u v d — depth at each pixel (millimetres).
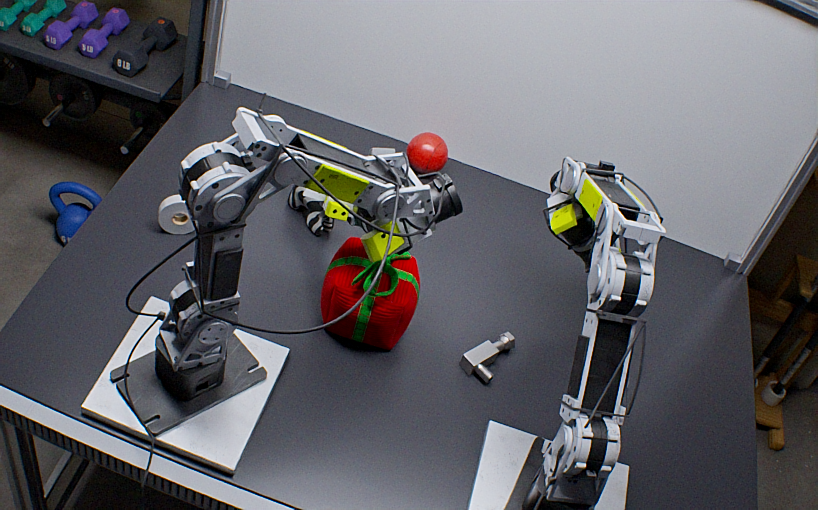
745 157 1653
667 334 1605
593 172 1326
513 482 1269
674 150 1690
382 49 1721
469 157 1831
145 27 2296
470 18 1629
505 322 1532
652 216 1167
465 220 1709
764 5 1447
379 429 1307
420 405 1358
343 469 1240
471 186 1792
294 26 1736
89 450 1177
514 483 1268
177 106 2464
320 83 1808
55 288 1349
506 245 1683
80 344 1284
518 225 1736
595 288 1146
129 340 1294
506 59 1665
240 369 1295
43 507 1530
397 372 1396
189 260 1465
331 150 1104
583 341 1165
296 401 1309
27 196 2506
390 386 1372
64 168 2632
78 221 2338
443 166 1757
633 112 1662
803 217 2288
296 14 1717
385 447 1285
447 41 1673
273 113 1819
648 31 1547
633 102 1649
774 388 2495
